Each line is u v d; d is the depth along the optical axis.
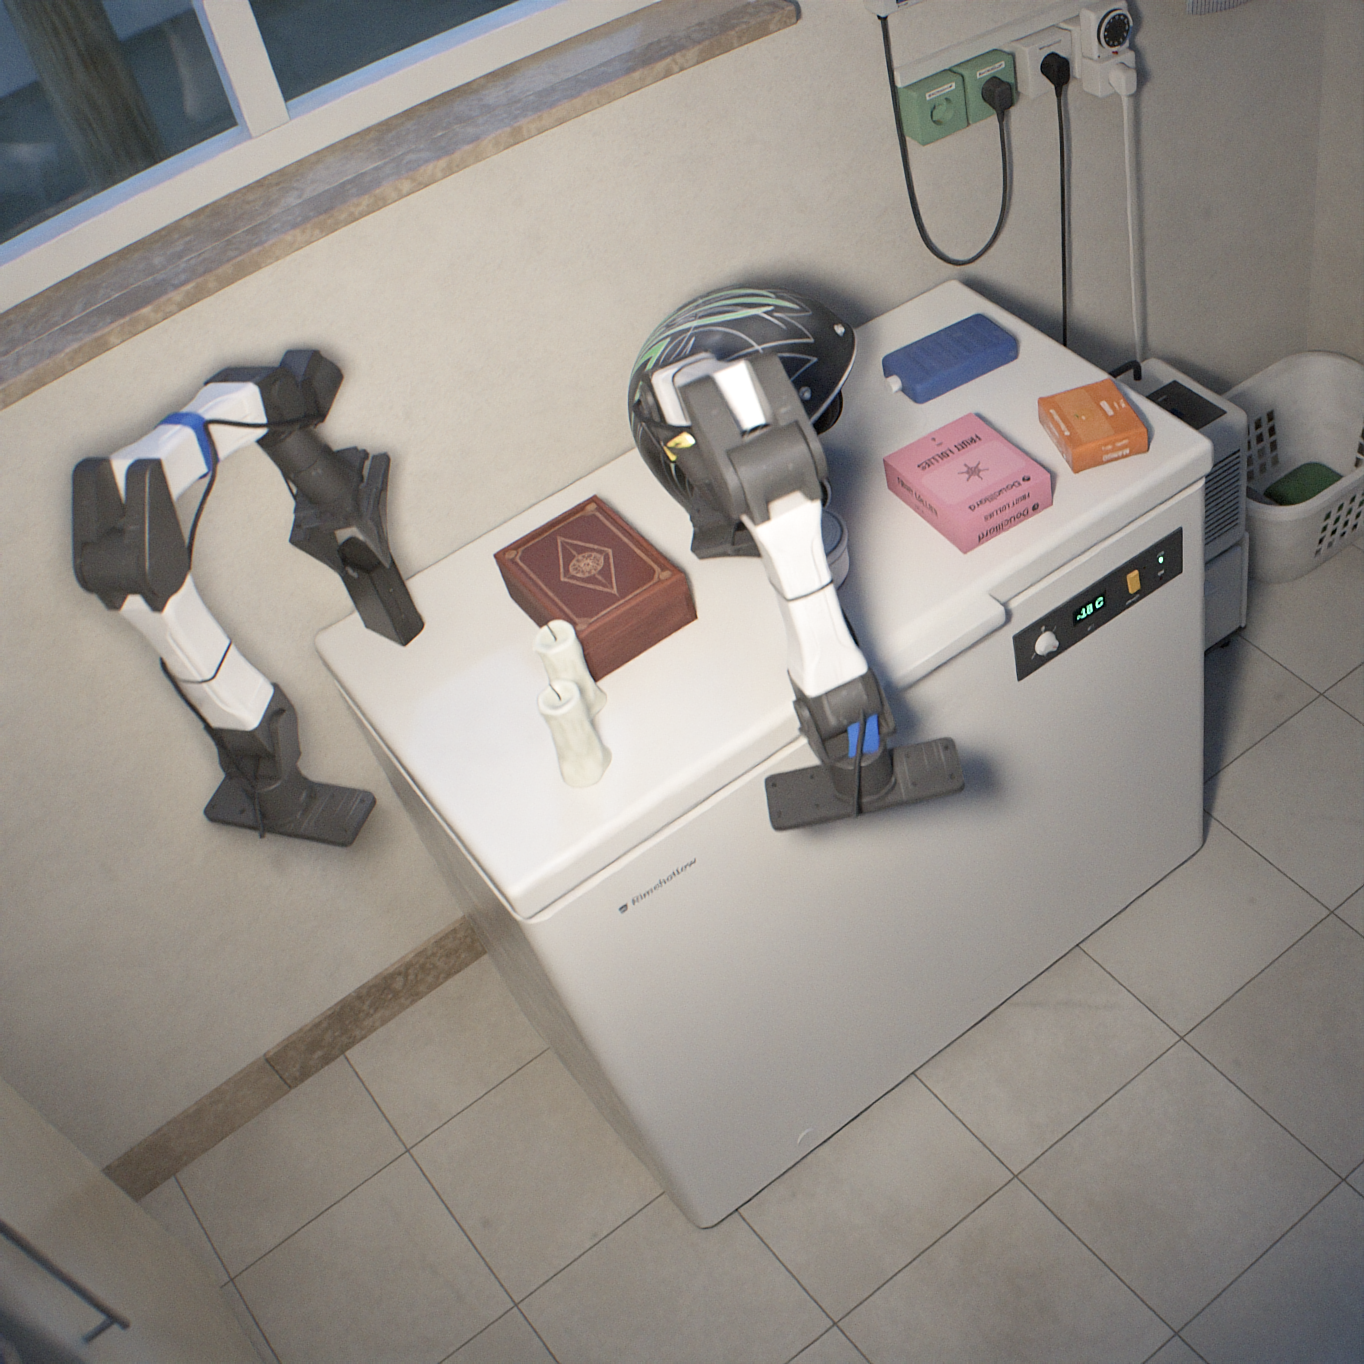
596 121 1.872
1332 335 3.195
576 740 1.623
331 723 2.093
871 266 2.340
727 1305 2.195
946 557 1.884
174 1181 2.276
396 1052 2.432
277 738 1.554
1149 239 2.743
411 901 2.382
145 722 1.868
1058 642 2.011
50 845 1.848
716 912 1.849
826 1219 2.280
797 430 1.398
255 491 1.816
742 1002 1.985
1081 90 2.423
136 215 1.600
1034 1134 2.370
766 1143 2.211
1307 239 3.060
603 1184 2.304
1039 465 1.987
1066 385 2.087
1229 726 2.859
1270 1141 2.366
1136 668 2.202
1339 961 2.560
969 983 2.365
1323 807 2.750
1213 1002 2.513
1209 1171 2.336
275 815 1.607
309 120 1.691
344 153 1.715
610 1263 2.228
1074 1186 2.319
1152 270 2.797
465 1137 2.344
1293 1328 2.189
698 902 1.815
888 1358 2.154
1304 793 2.768
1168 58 2.511
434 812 1.730
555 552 1.794
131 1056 2.120
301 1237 2.230
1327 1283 2.230
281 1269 2.197
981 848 2.182
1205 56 2.567
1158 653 2.221
